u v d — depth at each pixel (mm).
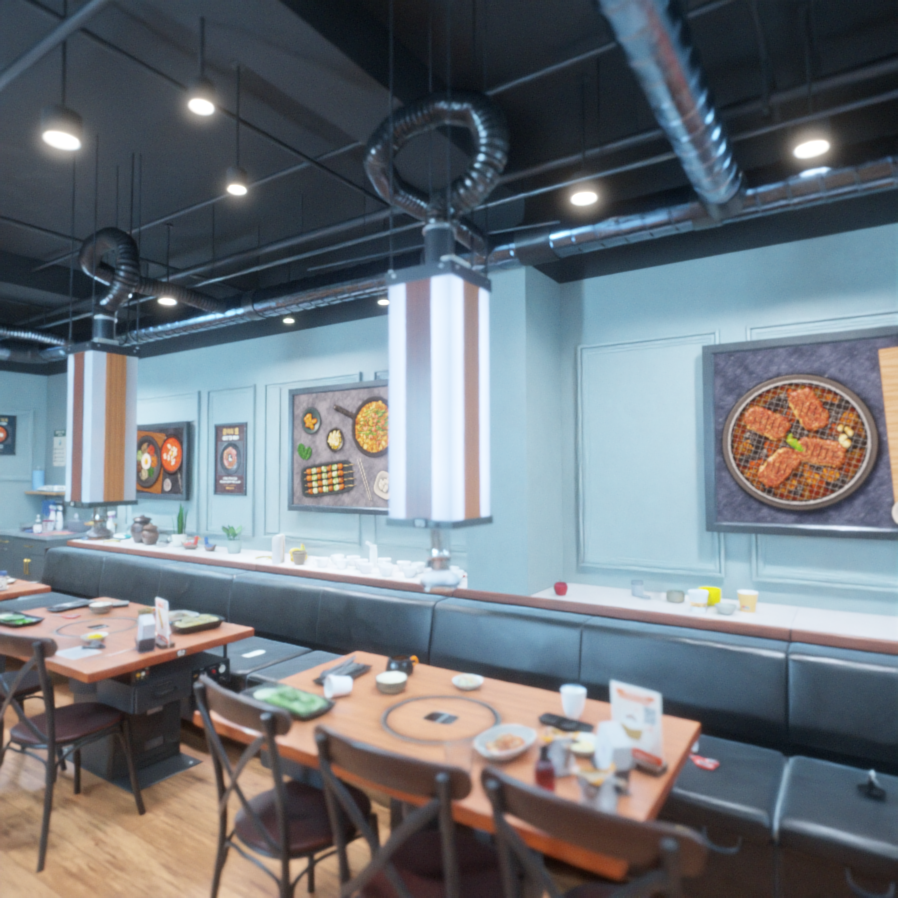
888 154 2278
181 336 5907
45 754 3375
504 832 1296
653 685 2671
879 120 2908
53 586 5590
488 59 2603
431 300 1953
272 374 5179
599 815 1174
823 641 2529
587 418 3641
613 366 3572
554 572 3591
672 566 3341
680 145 2083
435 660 3285
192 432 5760
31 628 3195
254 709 1728
